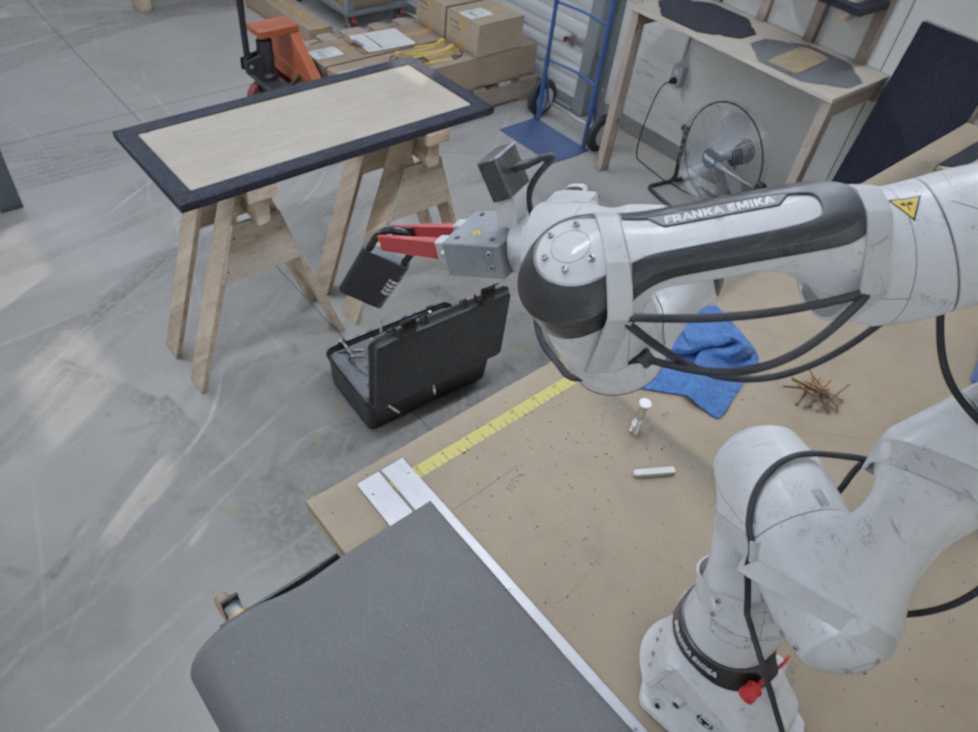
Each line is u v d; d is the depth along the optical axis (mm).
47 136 3310
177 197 1776
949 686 943
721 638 766
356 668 895
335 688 868
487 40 3590
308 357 2482
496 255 688
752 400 1284
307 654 892
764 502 674
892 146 2737
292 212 3065
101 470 2086
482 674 896
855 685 933
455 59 3587
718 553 746
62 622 1767
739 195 520
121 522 1976
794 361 1368
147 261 2754
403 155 2269
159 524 1984
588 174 3520
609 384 610
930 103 2595
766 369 514
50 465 2080
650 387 1275
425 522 1039
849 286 516
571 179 3471
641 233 519
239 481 2107
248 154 1950
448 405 2391
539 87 3753
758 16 2999
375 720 852
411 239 757
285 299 2677
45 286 2604
